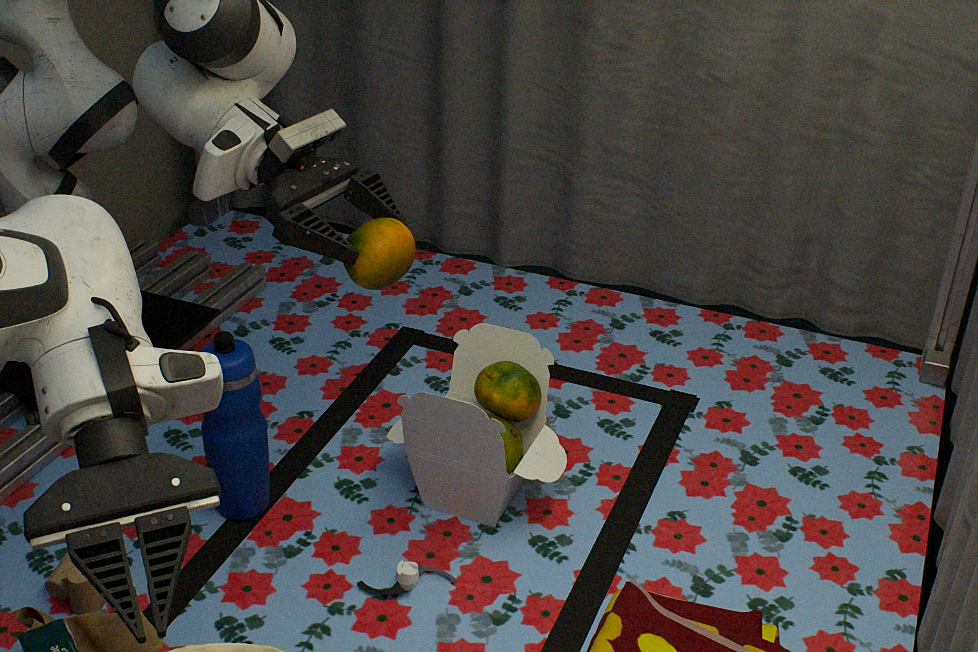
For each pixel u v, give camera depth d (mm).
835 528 1337
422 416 1256
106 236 840
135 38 1891
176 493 779
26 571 1248
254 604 1213
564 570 1268
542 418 1363
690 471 1428
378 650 1160
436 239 1953
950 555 1087
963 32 1465
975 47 1465
